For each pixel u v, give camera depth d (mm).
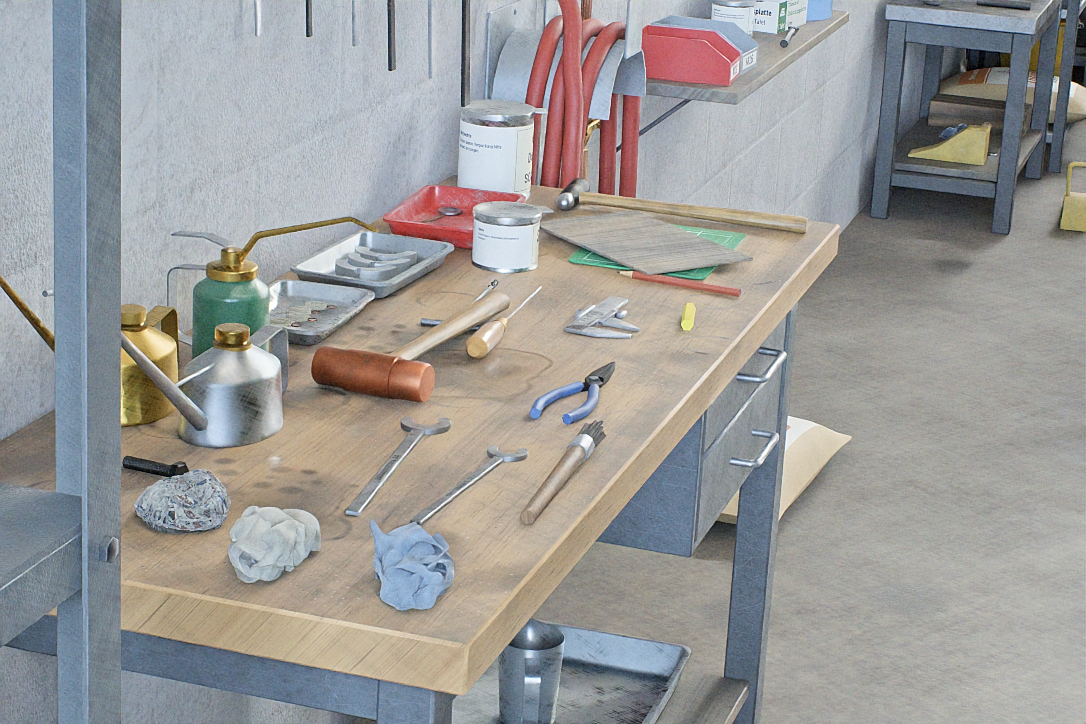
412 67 3190
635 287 2862
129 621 1945
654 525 2817
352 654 1887
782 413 3230
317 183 2929
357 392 2419
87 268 1266
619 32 3497
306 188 2897
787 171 5785
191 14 2525
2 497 1339
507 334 2649
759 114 5377
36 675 2400
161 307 2397
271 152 2780
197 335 2459
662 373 2543
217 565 1978
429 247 2919
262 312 2456
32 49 2214
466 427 2343
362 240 2940
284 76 2784
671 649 3327
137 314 2305
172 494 2040
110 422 1318
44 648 2035
